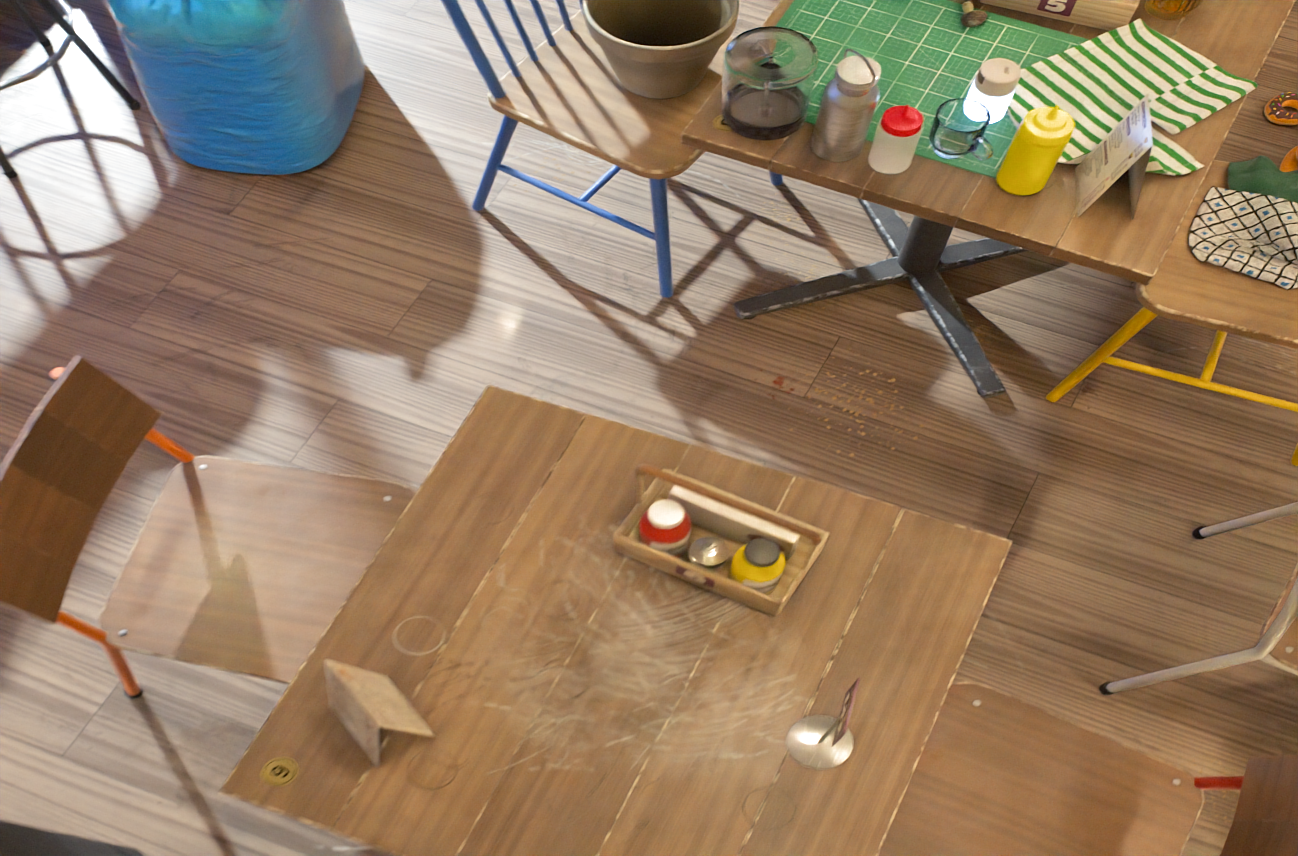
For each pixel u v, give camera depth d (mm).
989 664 2489
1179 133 2136
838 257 2906
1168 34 2232
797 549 1802
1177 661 2493
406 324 2826
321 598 2083
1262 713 2448
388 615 1764
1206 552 2593
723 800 1655
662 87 2484
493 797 1656
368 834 1636
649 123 2516
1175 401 2745
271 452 2687
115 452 1994
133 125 3069
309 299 2854
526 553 1805
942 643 1748
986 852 1910
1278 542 2603
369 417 2724
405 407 2735
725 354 2794
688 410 2733
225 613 2072
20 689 2464
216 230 2935
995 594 2552
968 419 2725
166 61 2670
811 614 1766
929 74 2187
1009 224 2054
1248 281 2357
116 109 3090
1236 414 2731
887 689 1720
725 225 2944
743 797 1657
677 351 2797
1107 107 2157
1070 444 2699
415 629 1756
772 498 1843
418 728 1647
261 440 2700
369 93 3113
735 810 1650
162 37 2606
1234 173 2451
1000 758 1972
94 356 2788
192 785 2385
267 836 2345
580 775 1669
